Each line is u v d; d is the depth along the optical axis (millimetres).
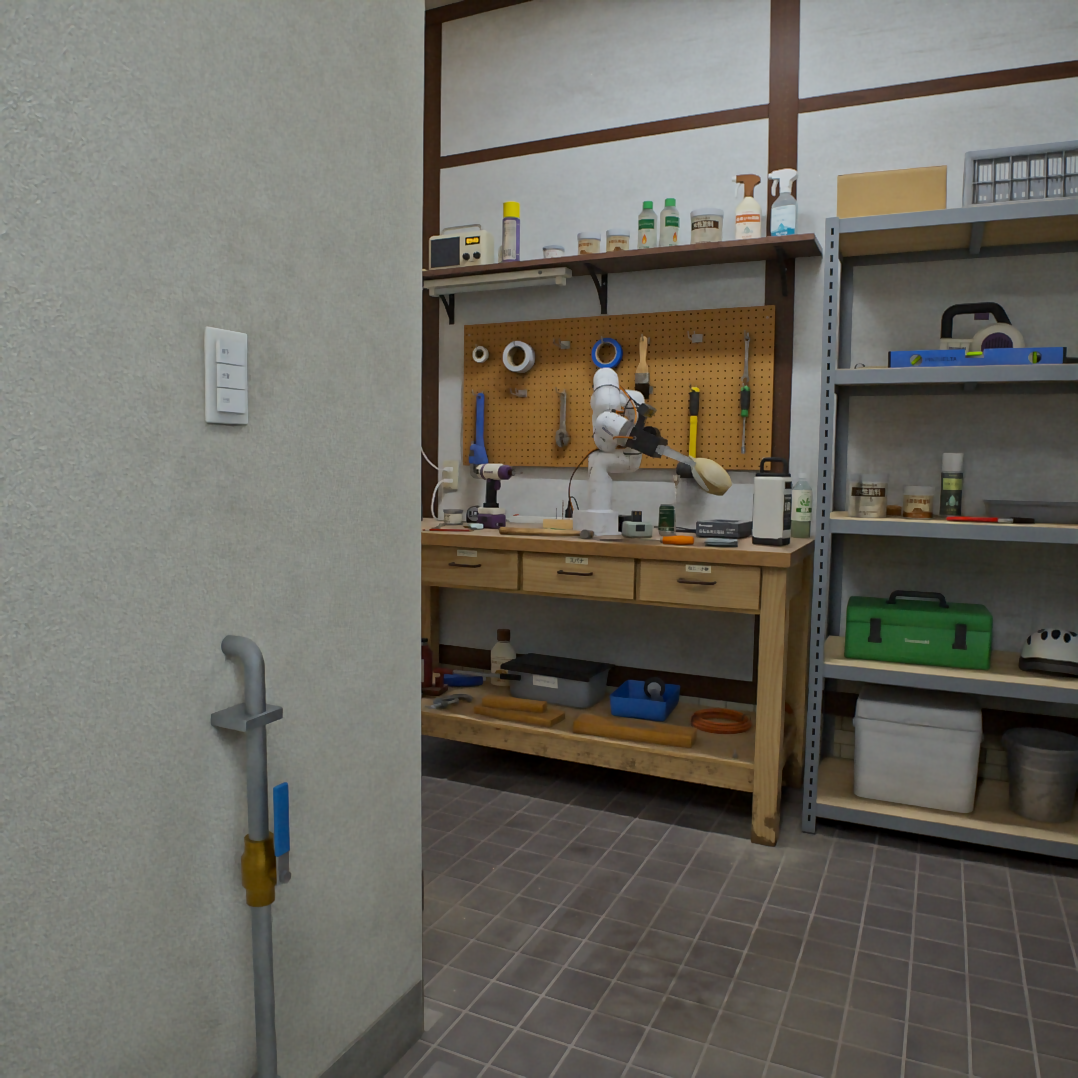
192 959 1064
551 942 1905
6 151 802
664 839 2447
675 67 2939
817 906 2068
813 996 1706
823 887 2164
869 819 2411
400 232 1405
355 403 1321
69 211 867
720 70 2873
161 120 964
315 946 1288
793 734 2786
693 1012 1656
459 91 3316
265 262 1129
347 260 1285
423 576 2836
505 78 3226
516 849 2374
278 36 1124
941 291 2627
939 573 2687
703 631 3039
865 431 2755
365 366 1339
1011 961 1820
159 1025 1018
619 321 3072
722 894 2131
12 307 818
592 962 1828
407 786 1503
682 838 2455
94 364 905
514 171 3237
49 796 878
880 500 2436
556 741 2687
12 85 802
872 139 2681
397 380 1419
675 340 2987
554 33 3126
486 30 3247
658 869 2262
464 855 2334
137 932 986
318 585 1261
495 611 3405
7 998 838
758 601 2358
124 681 959
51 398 862
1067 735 2430
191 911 1061
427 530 2840
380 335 1370
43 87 831
